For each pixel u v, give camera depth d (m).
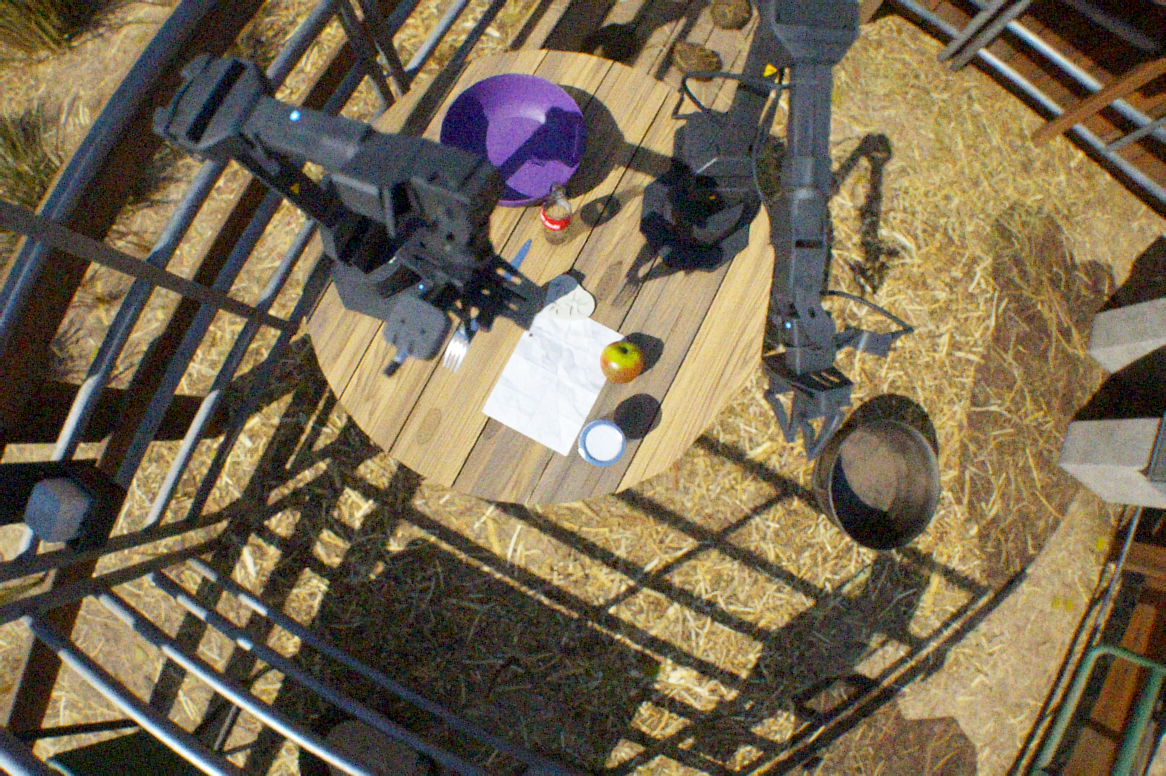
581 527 1.385
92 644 1.366
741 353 0.801
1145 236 1.441
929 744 1.291
